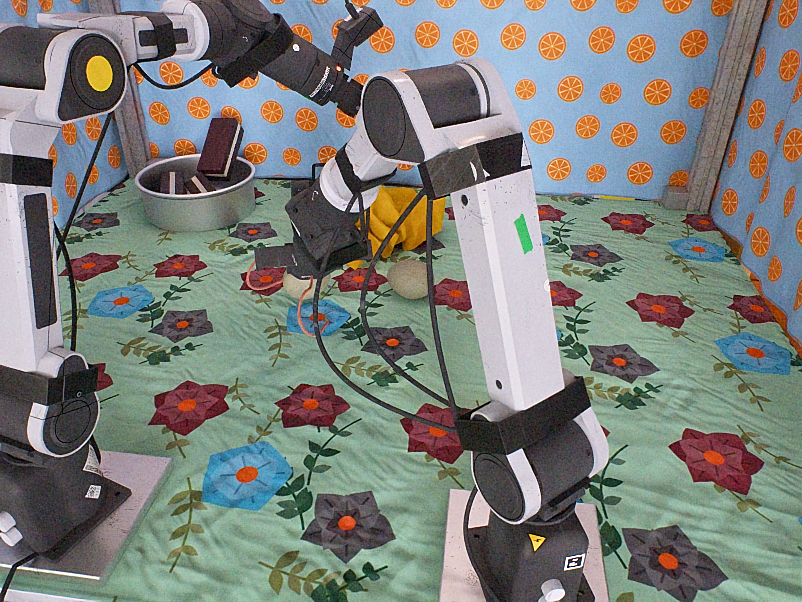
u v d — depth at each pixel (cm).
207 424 73.4
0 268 49.2
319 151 133.4
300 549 59.4
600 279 101.8
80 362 53.6
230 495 64.7
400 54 121.3
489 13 114.4
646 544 60.1
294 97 128.5
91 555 57.1
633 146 124.0
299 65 72.6
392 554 59.0
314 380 80.2
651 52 114.7
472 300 46.9
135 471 65.5
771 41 101.9
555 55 116.9
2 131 45.5
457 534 59.2
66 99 47.2
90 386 55.1
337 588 56.1
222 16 64.8
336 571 57.5
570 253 109.2
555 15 113.5
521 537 49.1
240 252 108.9
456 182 42.7
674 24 111.6
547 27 114.9
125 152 133.9
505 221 43.6
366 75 124.0
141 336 88.0
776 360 84.2
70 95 47.5
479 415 47.3
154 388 78.7
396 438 71.7
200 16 61.8
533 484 46.1
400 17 117.8
